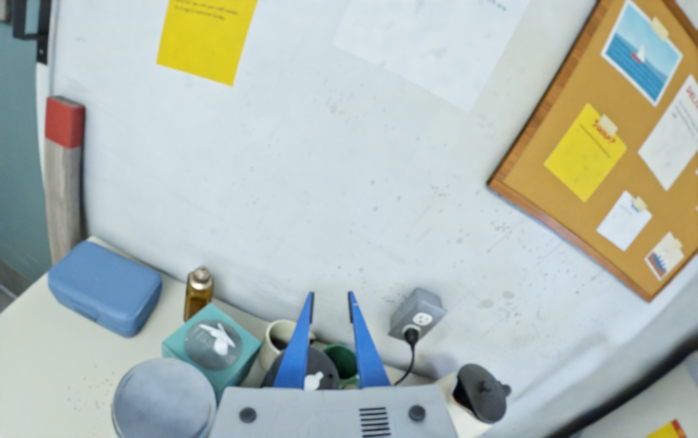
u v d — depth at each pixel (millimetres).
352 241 515
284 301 615
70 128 410
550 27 290
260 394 96
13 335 332
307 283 579
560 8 273
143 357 445
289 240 530
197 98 409
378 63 359
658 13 224
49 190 471
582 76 305
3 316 340
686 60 242
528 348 618
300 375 132
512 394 734
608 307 525
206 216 525
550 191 404
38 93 402
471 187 435
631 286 469
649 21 234
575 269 485
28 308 380
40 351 345
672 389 469
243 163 461
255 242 542
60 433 280
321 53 360
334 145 429
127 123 440
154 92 407
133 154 472
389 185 452
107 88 406
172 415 246
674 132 303
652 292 473
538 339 598
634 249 428
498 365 661
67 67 384
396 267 533
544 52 311
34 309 386
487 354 640
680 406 415
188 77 392
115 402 226
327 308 609
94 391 356
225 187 488
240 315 619
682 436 371
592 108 324
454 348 637
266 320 656
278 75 382
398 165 433
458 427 403
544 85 335
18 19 272
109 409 349
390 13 321
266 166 460
